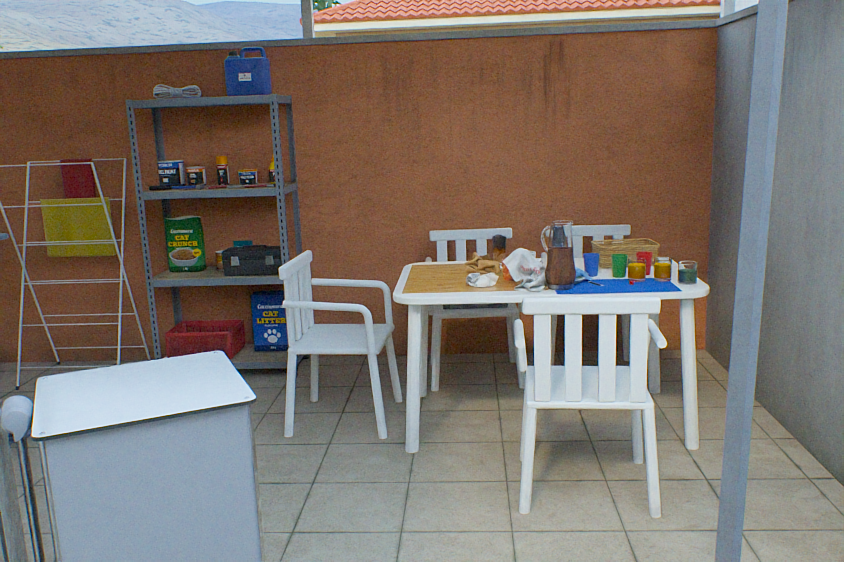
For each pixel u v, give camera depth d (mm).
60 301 5063
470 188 4760
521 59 4583
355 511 3038
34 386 4674
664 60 4539
